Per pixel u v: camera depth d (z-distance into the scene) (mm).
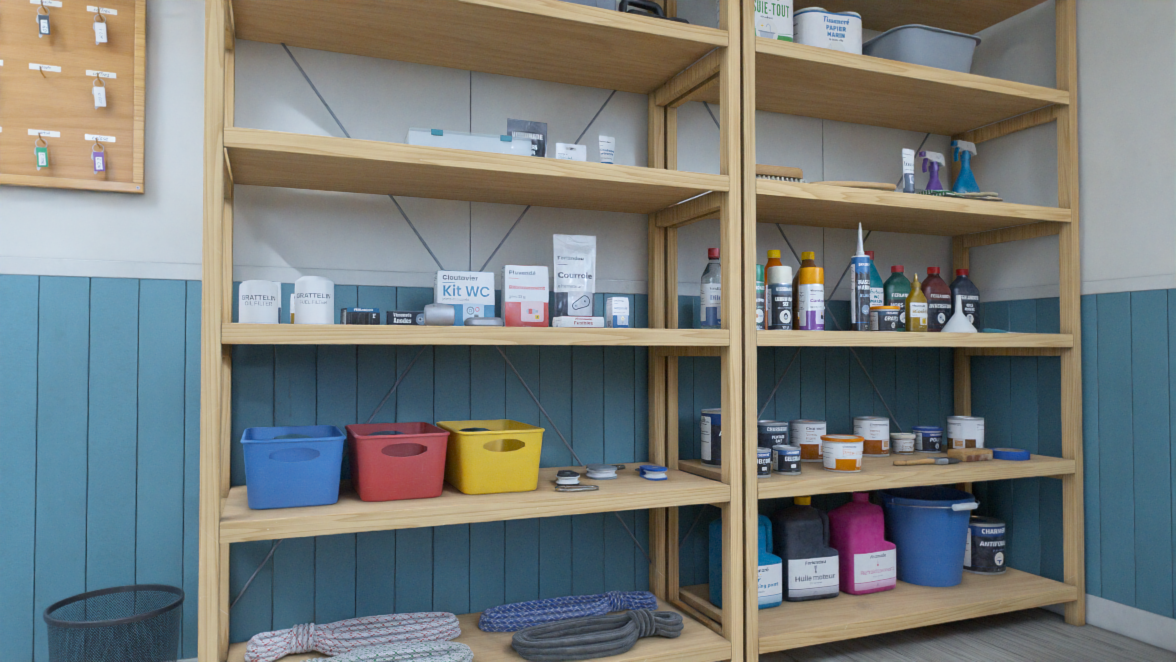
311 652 1831
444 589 2104
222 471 1853
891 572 2308
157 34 1880
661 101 2269
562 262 2078
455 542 2118
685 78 2137
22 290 1765
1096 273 2356
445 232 2130
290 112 1989
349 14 1786
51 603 1772
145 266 1856
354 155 1589
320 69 2018
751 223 1941
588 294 2099
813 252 2363
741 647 1903
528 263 2216
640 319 2340
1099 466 2342
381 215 2067
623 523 2265
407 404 2078
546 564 2214
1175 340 2145
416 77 2110
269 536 1514
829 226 2558
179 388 1878
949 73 2197
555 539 2225
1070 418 2367
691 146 2422
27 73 1761
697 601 2206
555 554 2224
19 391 1759
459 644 1782
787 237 2548
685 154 2414
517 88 2216
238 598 1892
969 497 2415
